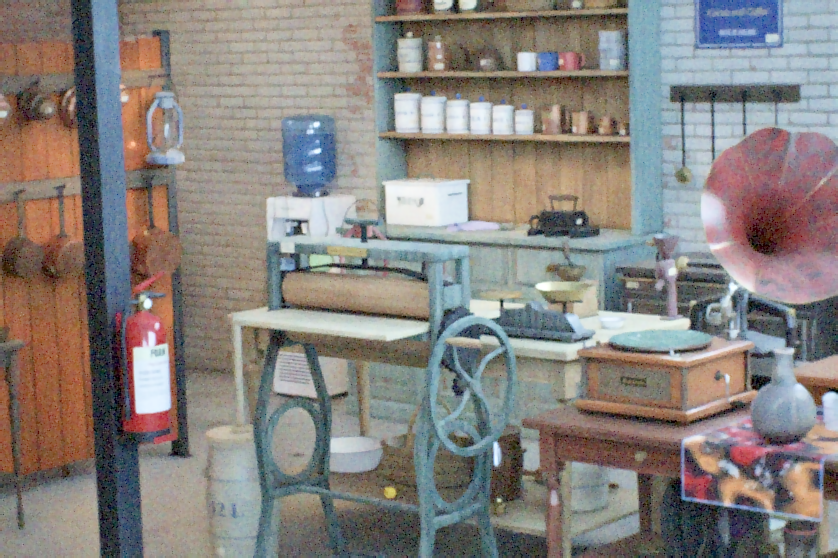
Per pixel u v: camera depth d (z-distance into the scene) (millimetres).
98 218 5945
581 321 6452
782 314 5913
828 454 4931
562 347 5953
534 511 6354
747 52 7995
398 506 6002
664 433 5243
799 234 5205
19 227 7430
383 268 5911
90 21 5859
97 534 7006
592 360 5525
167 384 5956
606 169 8496
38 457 7652
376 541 6797
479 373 5782
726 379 5444
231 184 10051
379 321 5850
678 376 5343
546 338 6130
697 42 8135
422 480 5722
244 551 6358
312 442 8447
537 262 8242
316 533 6929
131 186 7902
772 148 5112
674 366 5347
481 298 8464
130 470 6081
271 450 6187
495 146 8877
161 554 6713
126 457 6065
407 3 8897
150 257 7856
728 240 5061
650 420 5417
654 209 8295
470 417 8569
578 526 6150
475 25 8868
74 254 7573
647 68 8187
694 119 8198
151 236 7872
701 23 8111
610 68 8238
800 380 5683
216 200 10134
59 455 7725
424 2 8919
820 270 5062
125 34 10438
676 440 5167
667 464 5244
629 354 5421
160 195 8055
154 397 5914
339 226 9399
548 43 8615
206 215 10199
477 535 6836
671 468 5237
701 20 8109
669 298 6428
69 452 7765
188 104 10184
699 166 8210
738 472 5039
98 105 5889
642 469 5301
